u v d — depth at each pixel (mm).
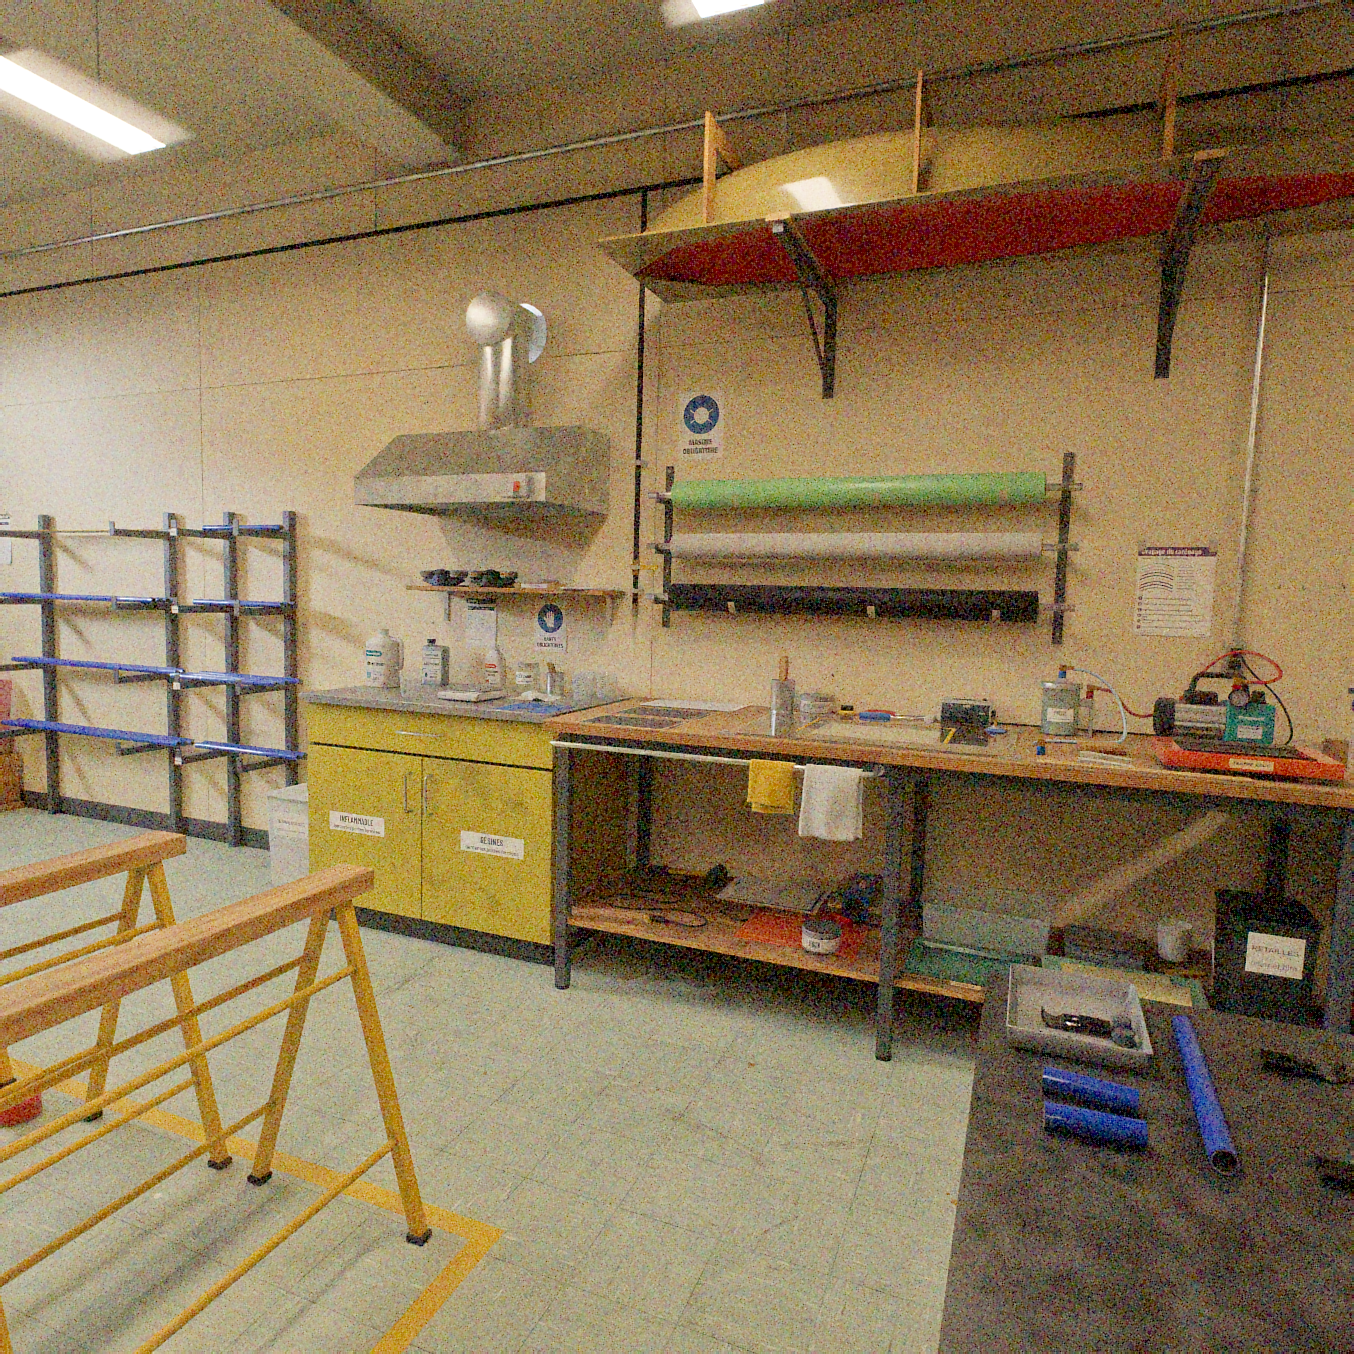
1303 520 2631
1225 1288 751
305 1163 1995
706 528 3353
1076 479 2856
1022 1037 1140
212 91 3585
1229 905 2418
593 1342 1540
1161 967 2623
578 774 3136
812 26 3074
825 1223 1849
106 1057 1418
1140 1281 756
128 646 4626
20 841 4378
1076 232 2648
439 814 3157
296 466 4104
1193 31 2634
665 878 3324
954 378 2977
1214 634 2739
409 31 3165
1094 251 2673
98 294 4528
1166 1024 1224
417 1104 2236
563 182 3481
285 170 4007
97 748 4776
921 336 3008
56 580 4809
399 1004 2771
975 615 2873
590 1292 1650
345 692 3386
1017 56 2809
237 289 4166
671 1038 2604
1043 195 2655
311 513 4089
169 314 4346
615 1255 1744
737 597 3168
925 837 3120
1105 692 2868
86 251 4539
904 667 3107
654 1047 2549
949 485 2867
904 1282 1694
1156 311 2738
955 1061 2516
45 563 4771
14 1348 1497
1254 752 2279
